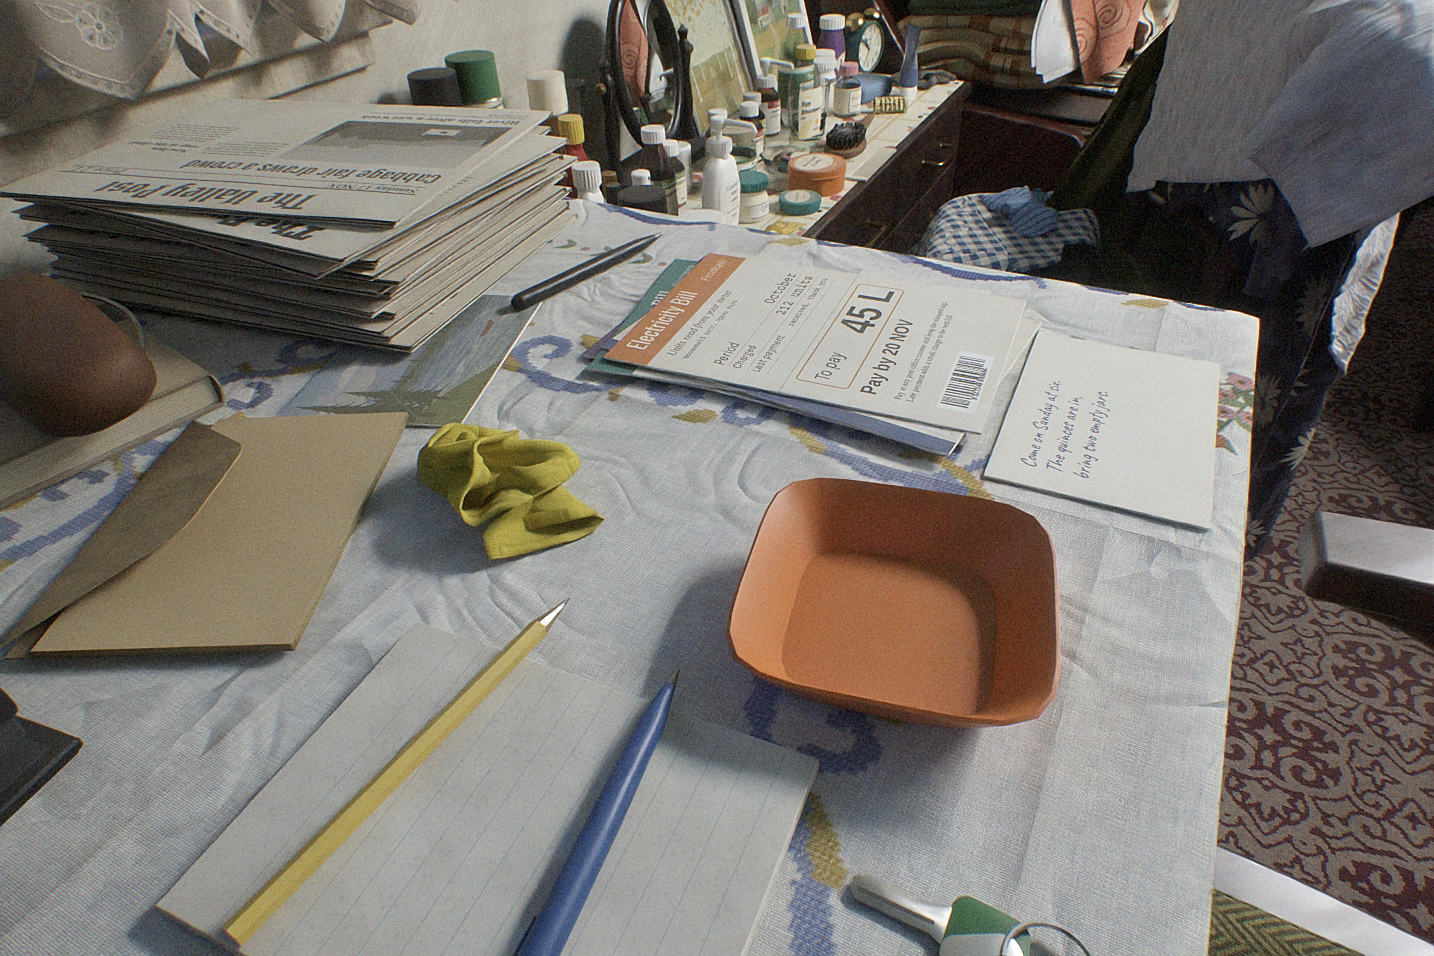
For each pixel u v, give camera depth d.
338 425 0.454
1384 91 0.746
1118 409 0.443
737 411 0.458
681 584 0.360
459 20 1.084
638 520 0.393
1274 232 0.905
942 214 1.264
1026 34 1.728
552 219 0.640
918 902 0.252
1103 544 0.369
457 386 0.485
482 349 0.516
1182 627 0.332
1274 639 1.303
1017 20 1.744
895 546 0.360
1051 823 0.272
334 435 0.446
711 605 0.351
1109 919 0.249
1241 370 0.472
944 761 0.290
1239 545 0.368
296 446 0.440
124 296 0.573
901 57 1.792
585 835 0.256
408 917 0.250
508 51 1.172
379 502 0.410
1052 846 0.266
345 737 0.299
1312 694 1.224
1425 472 1.592
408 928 0.247
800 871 0.263
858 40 1.688
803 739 0.299
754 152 1.293
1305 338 0.939
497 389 0.484
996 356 0.475
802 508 0.362
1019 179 1.820
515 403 0.473
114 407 0.414
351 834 0.271
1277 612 1.344
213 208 0.510
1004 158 1.810
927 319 0.511
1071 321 0.519
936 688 0.307
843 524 0.364
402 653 0.328
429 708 0.307
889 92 1.674
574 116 1.131
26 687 0.331
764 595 0.327
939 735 0.298
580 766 0.286
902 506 0.358
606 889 0.253
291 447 0.439
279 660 0.337
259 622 0.342
